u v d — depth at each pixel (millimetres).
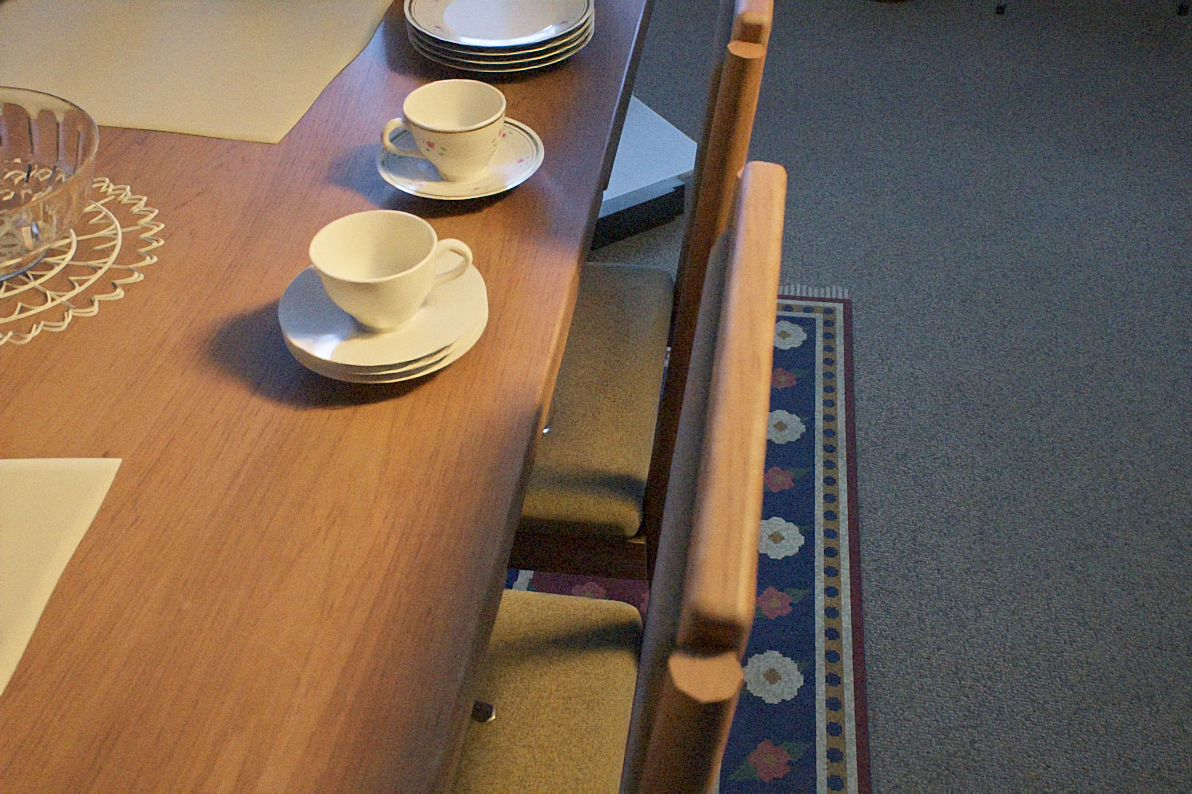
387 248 831
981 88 2720
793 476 1787
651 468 1094
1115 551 1685
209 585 676
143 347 837
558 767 901
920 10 3035
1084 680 1526
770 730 1460
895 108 2661
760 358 534
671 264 2221
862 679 1515
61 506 723
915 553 1680
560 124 1077
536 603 1017
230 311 868
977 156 2499
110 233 943
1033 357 2004
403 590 671
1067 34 2909
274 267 909
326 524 709
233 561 689
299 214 965
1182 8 2948
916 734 1465
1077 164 2465
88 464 749
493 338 843
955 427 1876
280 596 669
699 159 899
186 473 743
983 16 2998
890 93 2714
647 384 1238
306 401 793
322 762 592
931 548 1687
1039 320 2080
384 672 630
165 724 610
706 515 460
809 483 1775
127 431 773
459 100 1004
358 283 756
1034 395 1932
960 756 1444
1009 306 2111
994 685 1518
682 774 452
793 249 2254
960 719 1481
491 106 995
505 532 708
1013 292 2142
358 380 778
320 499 725
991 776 1425
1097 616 1600
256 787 583
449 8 1184
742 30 812
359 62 1168
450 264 853
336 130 1068
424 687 622
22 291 886
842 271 2198
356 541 699
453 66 1121
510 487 731
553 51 1131
